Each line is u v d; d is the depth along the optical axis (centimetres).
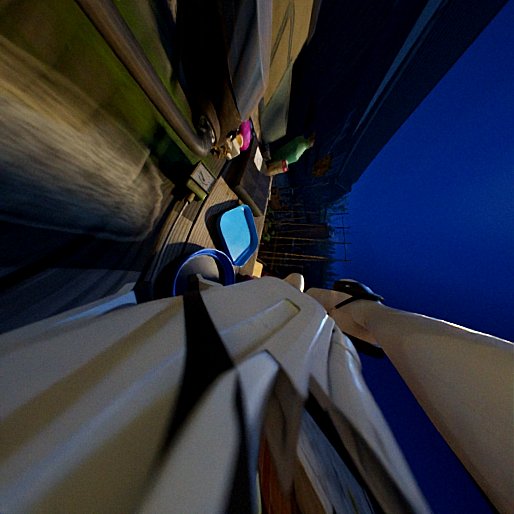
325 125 379.0
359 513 118.2
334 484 119.6
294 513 114.8
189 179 17.3
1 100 10.9
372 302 24.9
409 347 15.2
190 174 17.1
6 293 10.6
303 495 115.8
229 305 6.3
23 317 11.0
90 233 13.2
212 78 12.5
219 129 14.3
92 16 8.8
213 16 11.3
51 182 11.1
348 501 118.6
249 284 9.3
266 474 117.8
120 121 13.8
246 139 28.1
